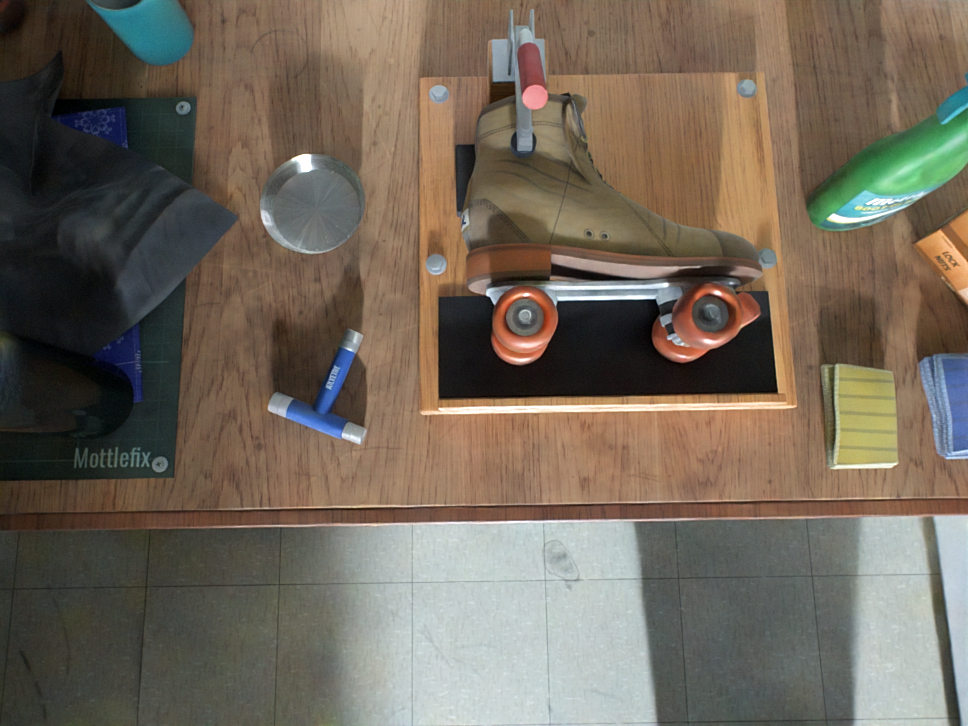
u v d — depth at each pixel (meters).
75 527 0.672
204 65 0.759
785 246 0.718
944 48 0.758
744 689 1.489
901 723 1.475
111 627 1.519
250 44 0.763
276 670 1.501
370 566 1.539
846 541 1.543
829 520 1.551
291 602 1.526
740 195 0.710
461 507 0.674
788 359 0.679
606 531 1.550
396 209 0.728
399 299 0.710
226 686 1.496
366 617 1.520
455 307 0.687
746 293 0.622
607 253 0.598
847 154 0.736
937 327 0.702
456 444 0.683
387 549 1.545
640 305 0.686
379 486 0.677
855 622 1.512
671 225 0.604
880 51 0.758
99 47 0.764
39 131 0.679
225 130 0.745
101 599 1.529
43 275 0.667
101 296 0.684
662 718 1.479
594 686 1.492
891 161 0.595
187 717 1.485
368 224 0.725
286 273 0.716
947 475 0.676
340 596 1.528
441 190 0.712
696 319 0.584
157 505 0.674
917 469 0.677
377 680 1.496
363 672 1.499
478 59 0.759
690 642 1.507
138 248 0.686
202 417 0.690
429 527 1.553
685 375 0.673
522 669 1.499
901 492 0.673
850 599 1.521
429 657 1.504
